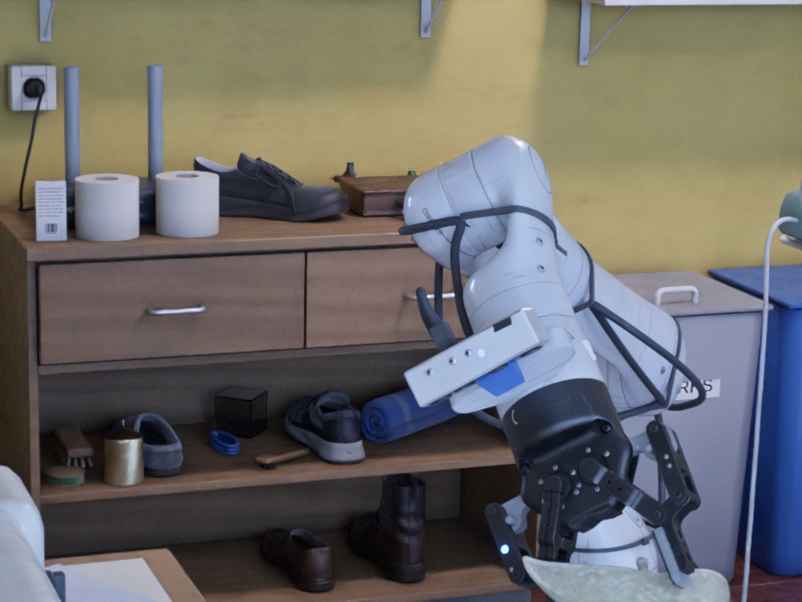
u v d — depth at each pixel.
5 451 3.770
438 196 1.446
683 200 4.292
